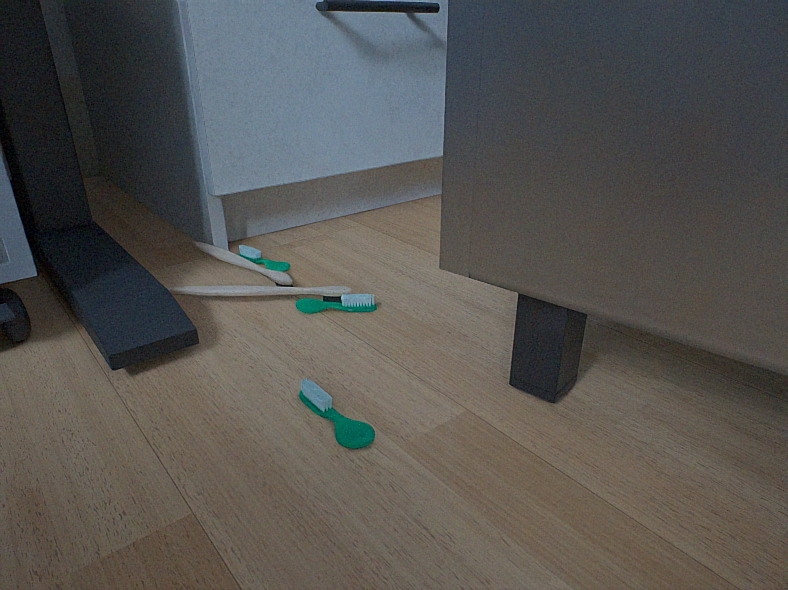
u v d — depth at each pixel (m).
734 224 0.277
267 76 0.645
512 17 0.314
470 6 0.328
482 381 0.449
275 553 0.302
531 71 0.317
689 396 0.431
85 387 0.441
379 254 0.699
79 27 0.900
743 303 0.287
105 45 0.817
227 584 0.286
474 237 0.381
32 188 0.621
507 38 0.320
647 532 0.315
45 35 0.583
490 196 0.362
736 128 0.264
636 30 0.277
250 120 0.649
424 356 0.483
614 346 0.498
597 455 0.372
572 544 0.308
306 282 0.622
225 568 0.294
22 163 0.608
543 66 0.312
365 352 0.489
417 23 0.748
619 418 0.407
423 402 0.424
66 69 0.986
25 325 0.487
